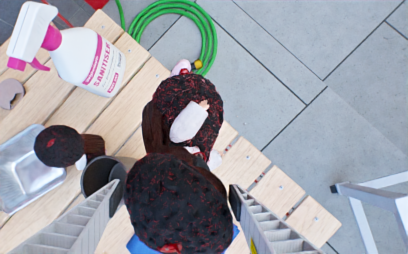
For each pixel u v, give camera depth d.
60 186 0.704
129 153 0.683
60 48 0.522
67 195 0.699
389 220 1.242
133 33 1.473
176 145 0.240
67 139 0.541
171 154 0.218
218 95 0.280
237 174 0.641
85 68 0.572
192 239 0.190
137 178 0.199
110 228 0.676
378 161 1.266
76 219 0.150
